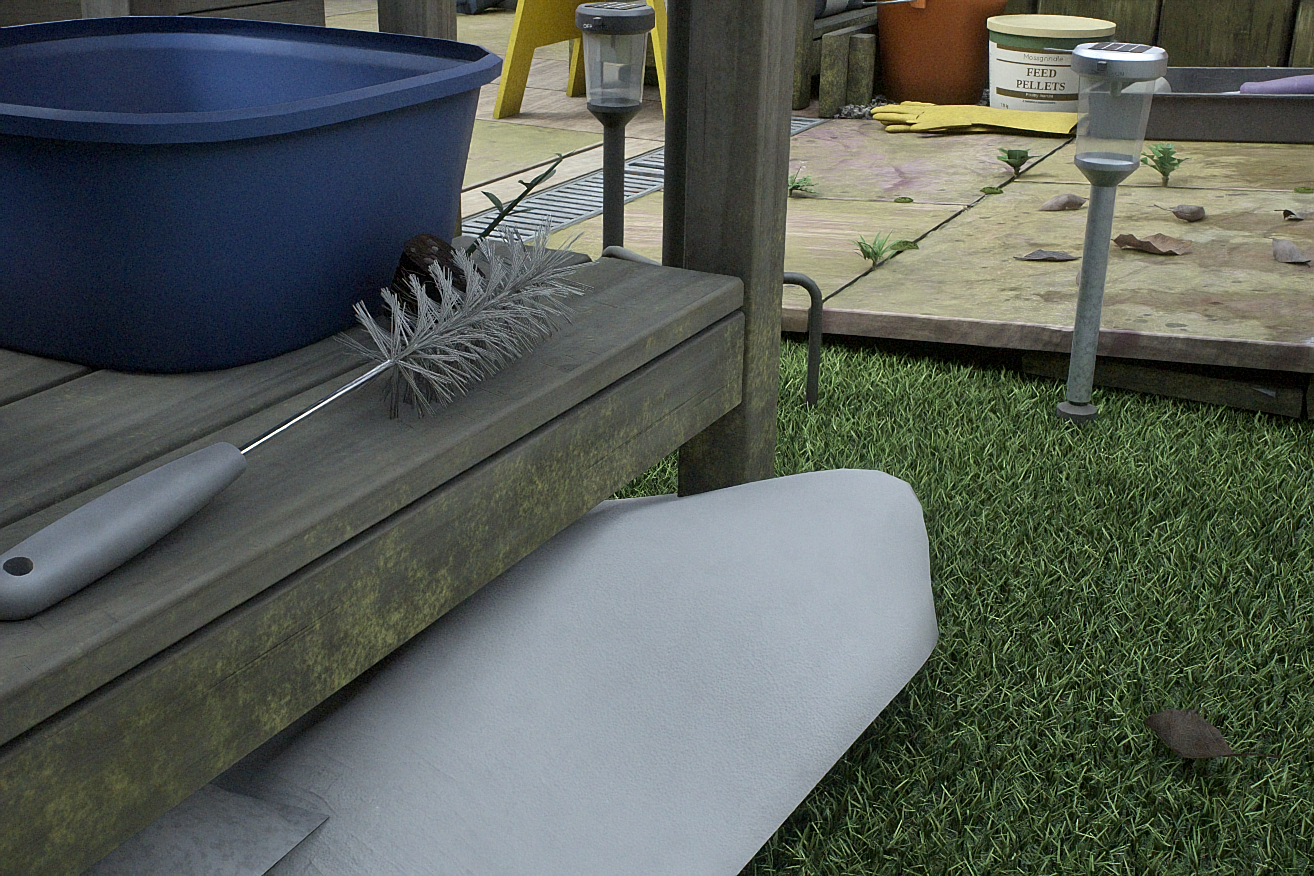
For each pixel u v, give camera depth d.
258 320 0.727
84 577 0.518
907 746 0.856
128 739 0.516
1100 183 1.218
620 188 1.430
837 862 0.759
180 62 0.945
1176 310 1.368
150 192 0.673
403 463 0.633
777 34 0.866
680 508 0.839
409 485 0.634
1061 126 2.235
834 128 2.423
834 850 0.754
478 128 2.376
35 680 0.477
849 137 2.337
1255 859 0.770
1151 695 0.892
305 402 0.695
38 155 0.676
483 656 0.748
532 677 0.750
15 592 0.499
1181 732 0.818
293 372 0.732
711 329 0.873
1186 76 2.400
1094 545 1.064
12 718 0.471
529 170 2.137
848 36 2.523
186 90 0.947
